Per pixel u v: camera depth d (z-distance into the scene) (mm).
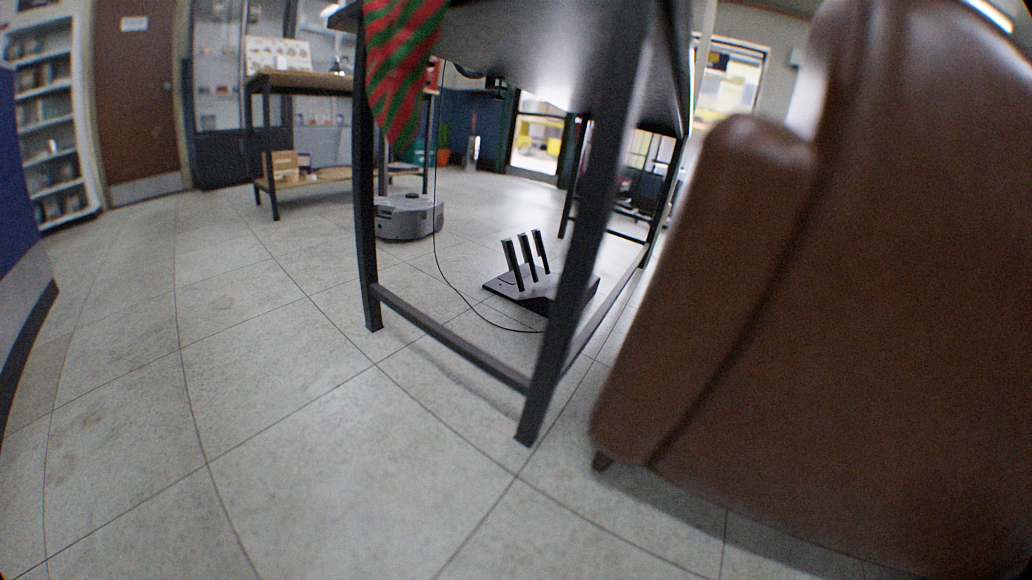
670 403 286
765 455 237
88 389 265
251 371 501
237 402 427
